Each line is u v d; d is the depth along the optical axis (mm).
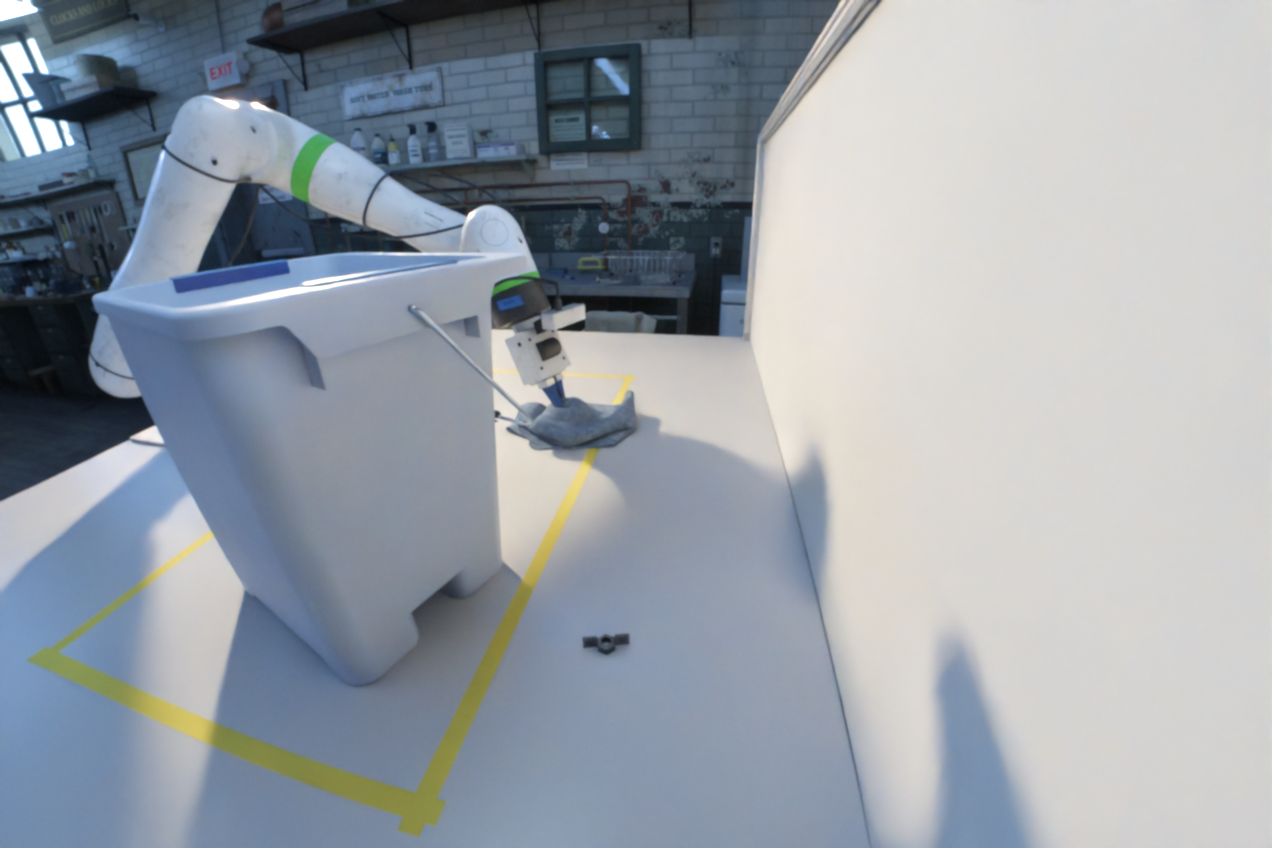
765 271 1088
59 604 412
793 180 745
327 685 367
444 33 2224
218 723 322
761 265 1178
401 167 2406
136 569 477
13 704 308
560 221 2544
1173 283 106
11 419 2854
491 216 698
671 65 2121
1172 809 90
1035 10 155
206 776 281
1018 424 177
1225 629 85
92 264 3356
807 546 526
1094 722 118
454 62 2279
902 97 300
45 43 2603
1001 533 182
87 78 2373
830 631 409
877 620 306
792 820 276
